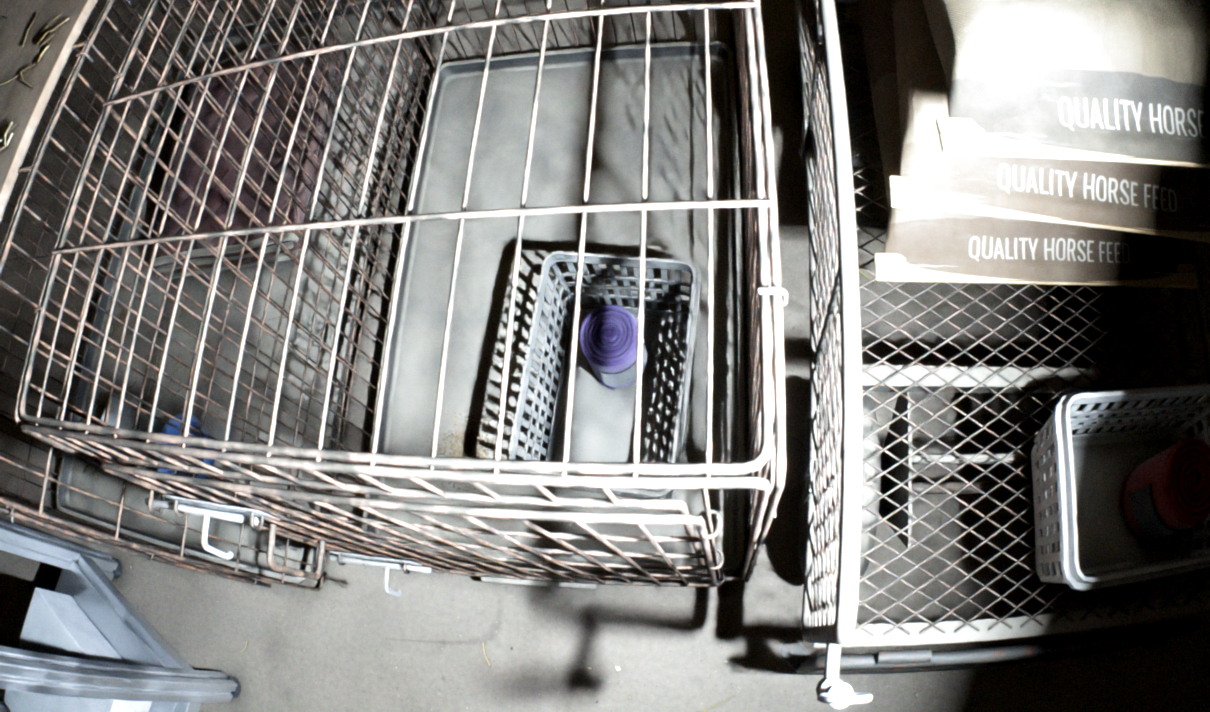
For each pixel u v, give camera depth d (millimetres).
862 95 1343
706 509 459
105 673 786
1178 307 764
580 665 1060
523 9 1554
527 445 1071
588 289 1266
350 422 1143
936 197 644
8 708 931
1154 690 859
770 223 436
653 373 1192
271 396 1291
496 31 1541
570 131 1391
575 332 432
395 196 1423
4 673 594
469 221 1354
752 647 1031
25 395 492
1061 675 915
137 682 844
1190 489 576
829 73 636
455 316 1288
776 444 389
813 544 732
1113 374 749
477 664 1082
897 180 657
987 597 990
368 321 1331
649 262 1083
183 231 820
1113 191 609
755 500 860
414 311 1305
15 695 896
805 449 1054
